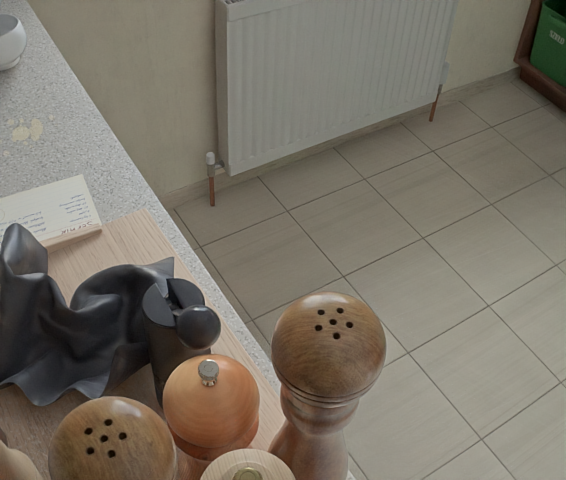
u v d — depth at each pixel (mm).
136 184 829
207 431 410
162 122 1829
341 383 312
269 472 364
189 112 1859
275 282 1890
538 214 2128
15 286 595
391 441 1575
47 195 808
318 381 311
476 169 2261
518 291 1907
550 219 2116
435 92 2260
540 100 2574
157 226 764
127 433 276
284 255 1959
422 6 1929
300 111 1965
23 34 976
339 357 310
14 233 648
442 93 2458
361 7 1800
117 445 272
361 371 313
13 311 594
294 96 1903
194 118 1885
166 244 746
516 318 1840
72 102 939
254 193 2128
